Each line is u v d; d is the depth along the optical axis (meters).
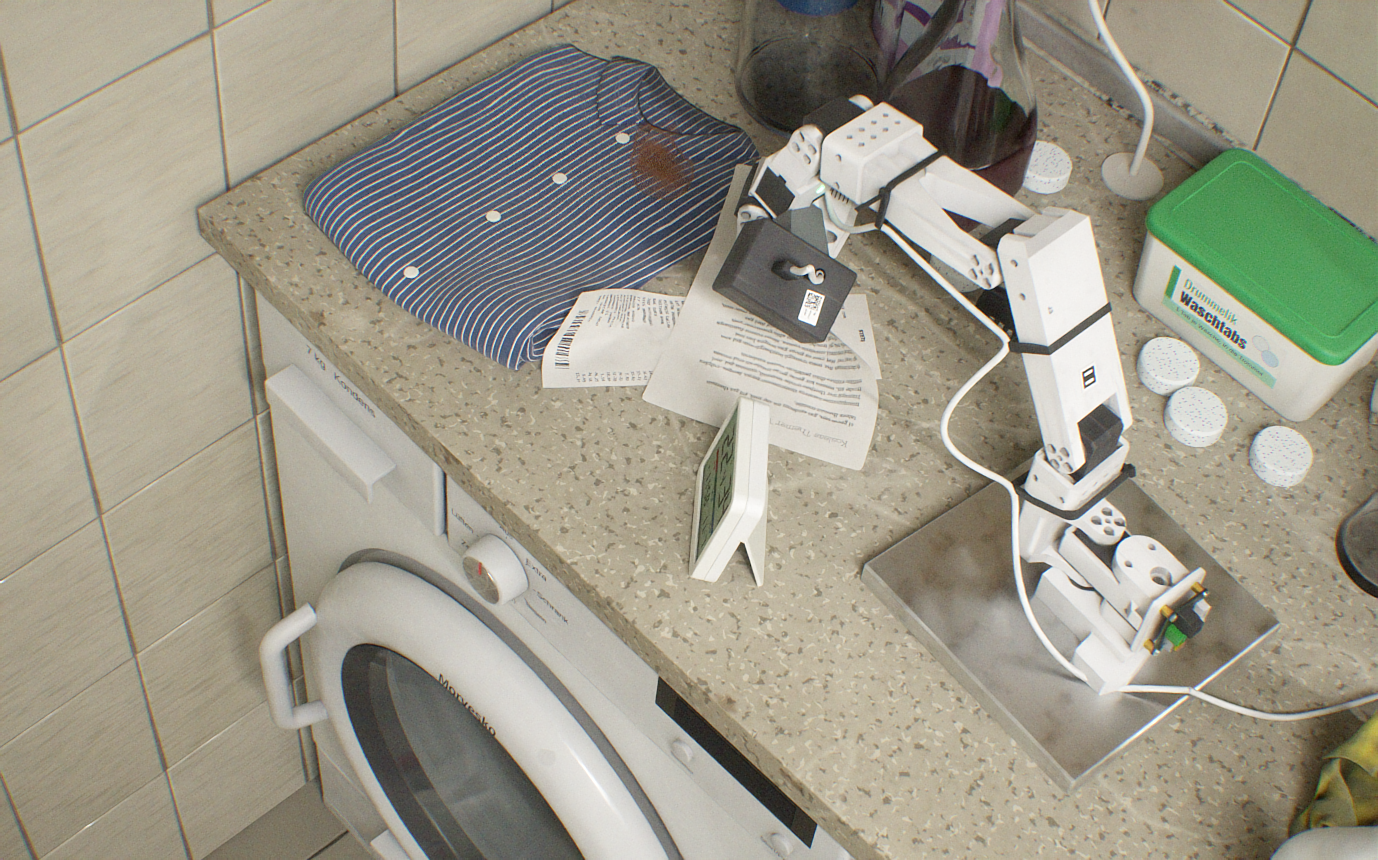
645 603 1.231
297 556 1.707
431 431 1.295
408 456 1.395
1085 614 1.207
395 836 1.764
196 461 1.606
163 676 1.771
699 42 1.543
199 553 1.692
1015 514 1.193
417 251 1.362
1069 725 1.185
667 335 1.360
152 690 1.772
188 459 1.600
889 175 1.141
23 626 1.569
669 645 1.215
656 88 1.503
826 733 1.188
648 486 1.284
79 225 1.333
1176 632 1.156
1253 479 1.333
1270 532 1.307
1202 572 1.161
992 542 1.260
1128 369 1.381
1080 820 1.167
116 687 1.725
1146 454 1.337
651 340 1.356
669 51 1.534
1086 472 1.154
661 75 1.513
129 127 1.309
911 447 1.323
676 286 1.388
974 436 1.333
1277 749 1.207
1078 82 1.554
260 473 1.685
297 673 1.946
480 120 1.446
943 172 1.149
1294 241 1.353
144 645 1.717
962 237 1.112
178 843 1.985
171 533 1.643
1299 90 1.418
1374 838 0.957
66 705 1.685
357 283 1.365
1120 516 1.185
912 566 1.244
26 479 1.459
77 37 1.221
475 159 1.426
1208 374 1.386
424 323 1.349
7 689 1.605
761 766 1.196
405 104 1.474
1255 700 1.227
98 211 1.338
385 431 1.402
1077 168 1.498
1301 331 1.303
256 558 1.763
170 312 1.465
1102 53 1.536
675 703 1.289
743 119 1.495
